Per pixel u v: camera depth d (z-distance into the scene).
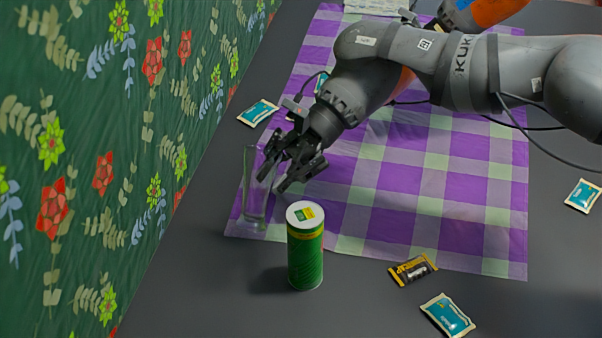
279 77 1.794
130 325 1.228
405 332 1.219
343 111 1.199
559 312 1.243
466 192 1.479
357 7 2.052
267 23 1.964
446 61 1.101
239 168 1.538
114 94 1.077
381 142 1.601
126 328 1.223
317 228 1.179
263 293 1.285
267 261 1.342
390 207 1.447
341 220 1.420
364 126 1.644
